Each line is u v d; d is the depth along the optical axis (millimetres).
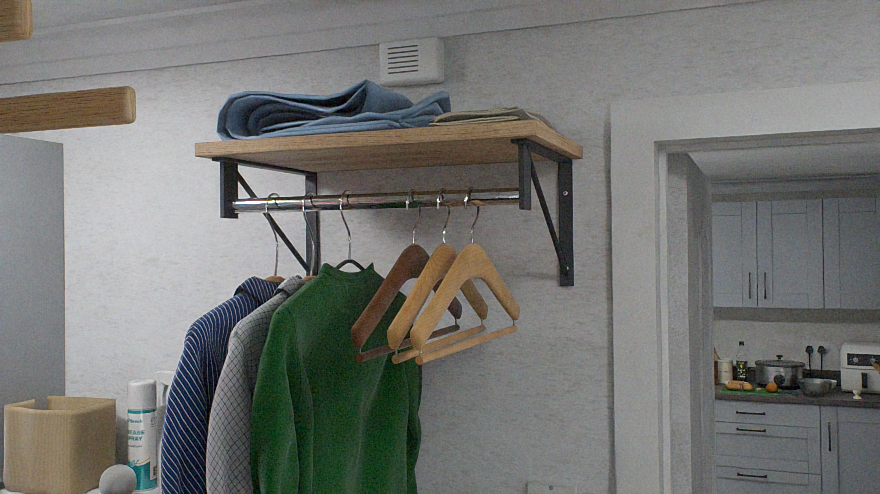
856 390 5185
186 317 1724
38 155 1778
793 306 5521
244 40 1648
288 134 1287
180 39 1702
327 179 1606
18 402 1723
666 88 1377
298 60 1629
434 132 1180
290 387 1107
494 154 1343
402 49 1512
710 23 1353
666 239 1425
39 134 1867
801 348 5797
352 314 1255
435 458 1523
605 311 1412
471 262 1185
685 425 1488
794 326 5813
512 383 1471
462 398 1505
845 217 5421
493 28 1472
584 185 1426
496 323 1482
